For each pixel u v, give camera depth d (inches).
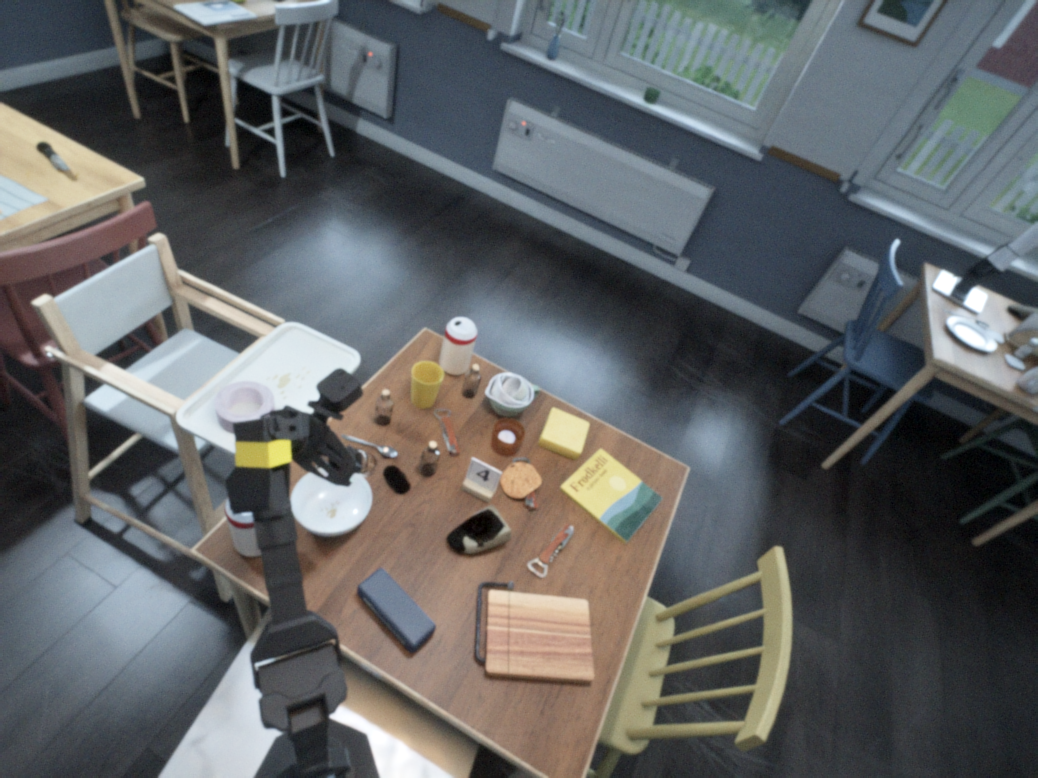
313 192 126.12
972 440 109.52
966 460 116.34
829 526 96.23
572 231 138.47
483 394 58.32
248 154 130.15
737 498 95.66
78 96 129.94
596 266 132.43
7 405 76.89
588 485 53.16
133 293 55.45
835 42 96.43
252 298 100.57
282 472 28.00
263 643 26.92
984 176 103.20
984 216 106.83
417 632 40.09
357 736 40.72
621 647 44.22
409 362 58.91
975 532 103.23
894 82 96.20
